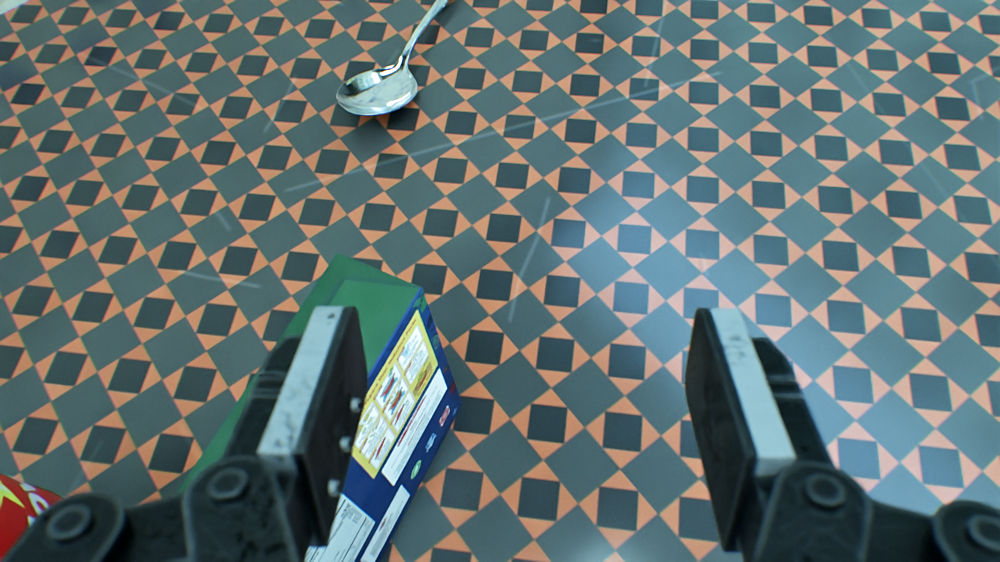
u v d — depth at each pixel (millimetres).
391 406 281
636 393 377
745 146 447
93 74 508
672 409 371
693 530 343
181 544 96
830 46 483
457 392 361
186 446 376
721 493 115
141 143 475
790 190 430
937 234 411
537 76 484
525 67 488
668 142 452
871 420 363
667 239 419
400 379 279
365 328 258
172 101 491
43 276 431
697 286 404
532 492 356
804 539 90
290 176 456
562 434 368
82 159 472
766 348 127
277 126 476
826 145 444
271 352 127
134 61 512
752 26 495
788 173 436
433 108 476
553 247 421
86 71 510
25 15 541
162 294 420
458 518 352
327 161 460
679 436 365
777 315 393
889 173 432
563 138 458
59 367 402
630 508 349
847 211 421
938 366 374
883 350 380
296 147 466
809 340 385
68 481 371
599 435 367
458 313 404
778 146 446
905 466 352
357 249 427
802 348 383
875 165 436
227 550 89
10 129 488
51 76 509
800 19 496
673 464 358
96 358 403
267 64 503
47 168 470
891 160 437
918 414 363
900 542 95
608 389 378
